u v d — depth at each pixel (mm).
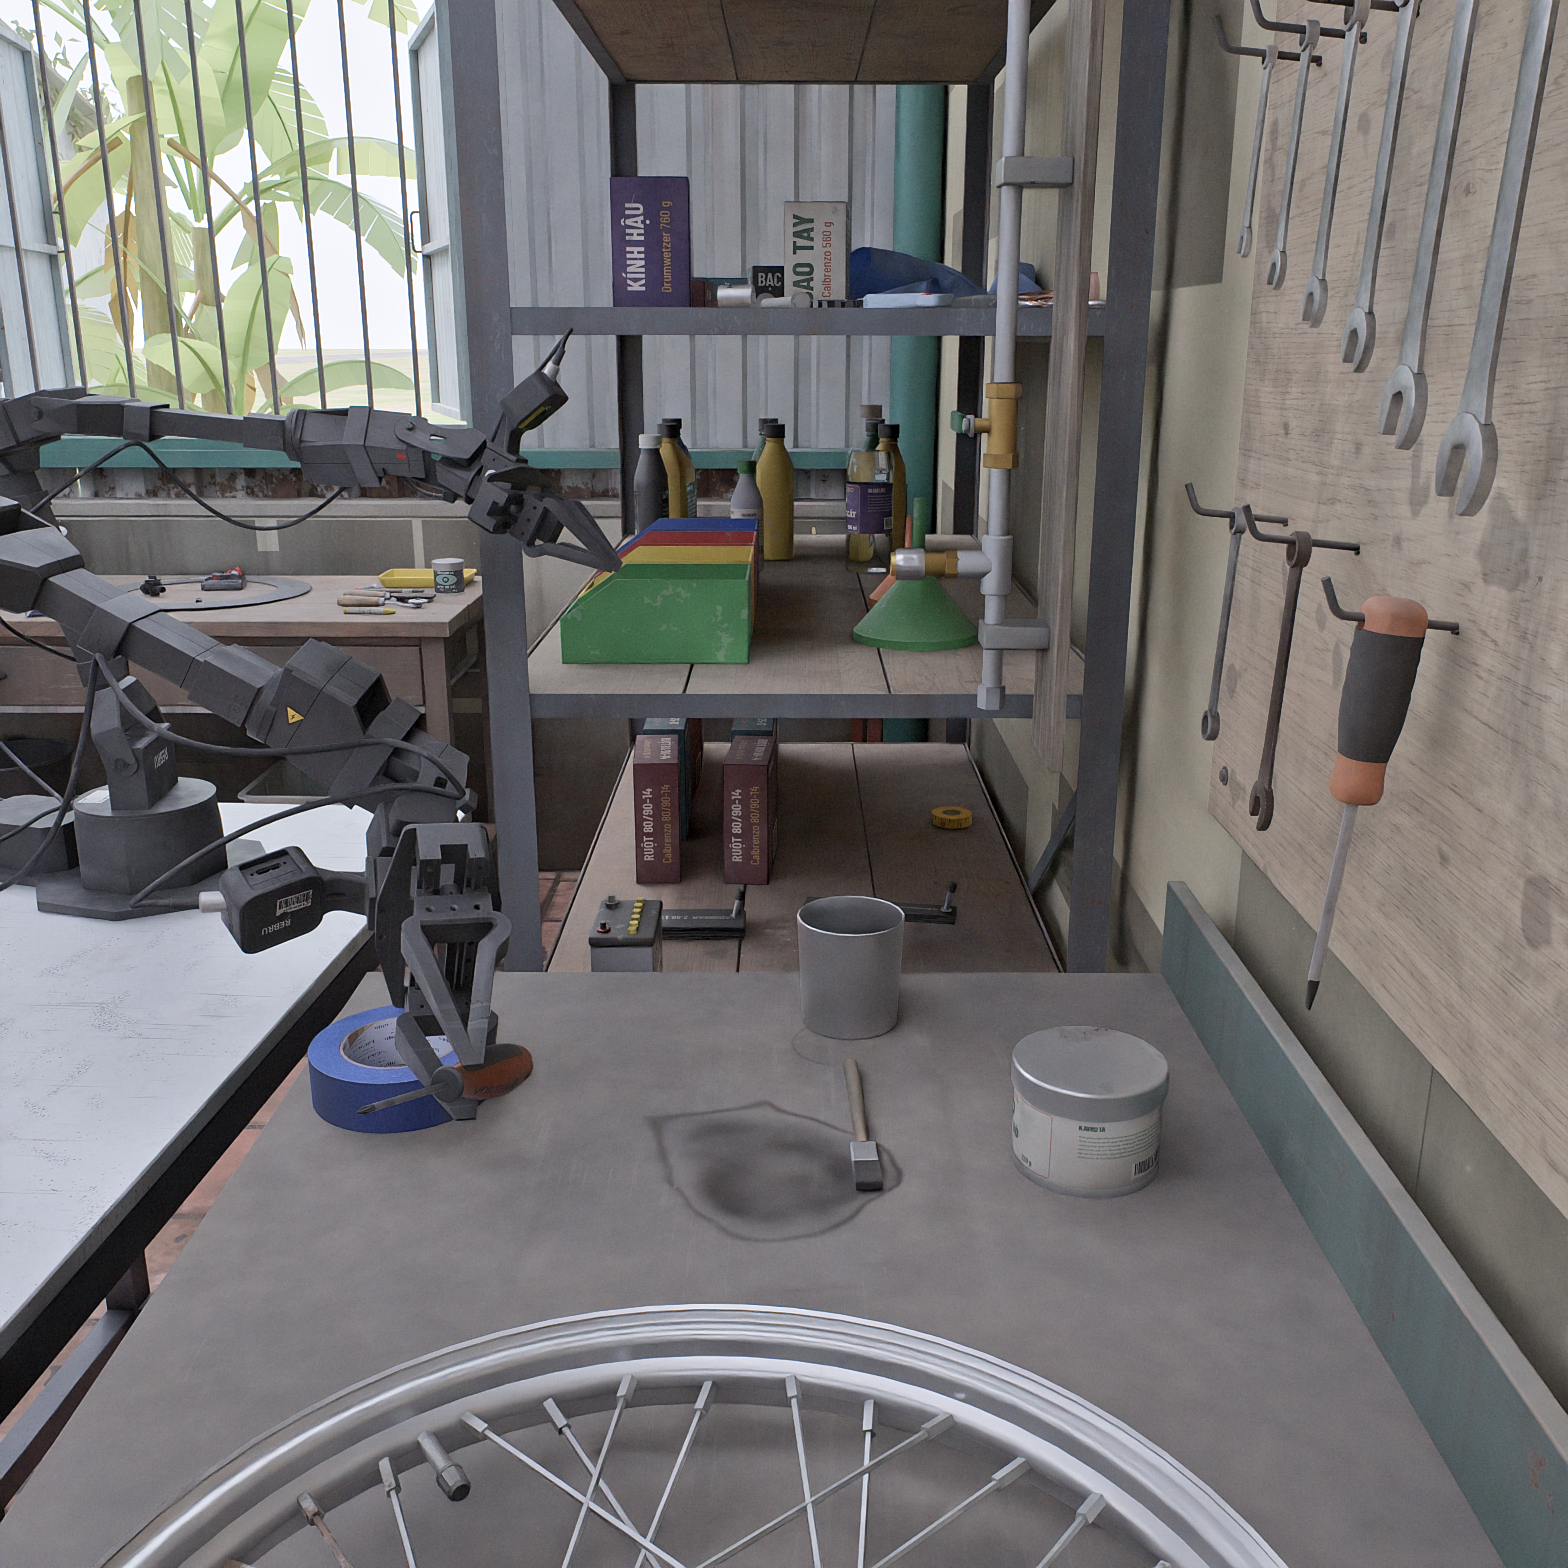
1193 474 1287
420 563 3677
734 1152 952
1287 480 988
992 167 2578
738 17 1937
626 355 2560
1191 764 1291
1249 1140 968
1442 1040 752
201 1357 761
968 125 2456
